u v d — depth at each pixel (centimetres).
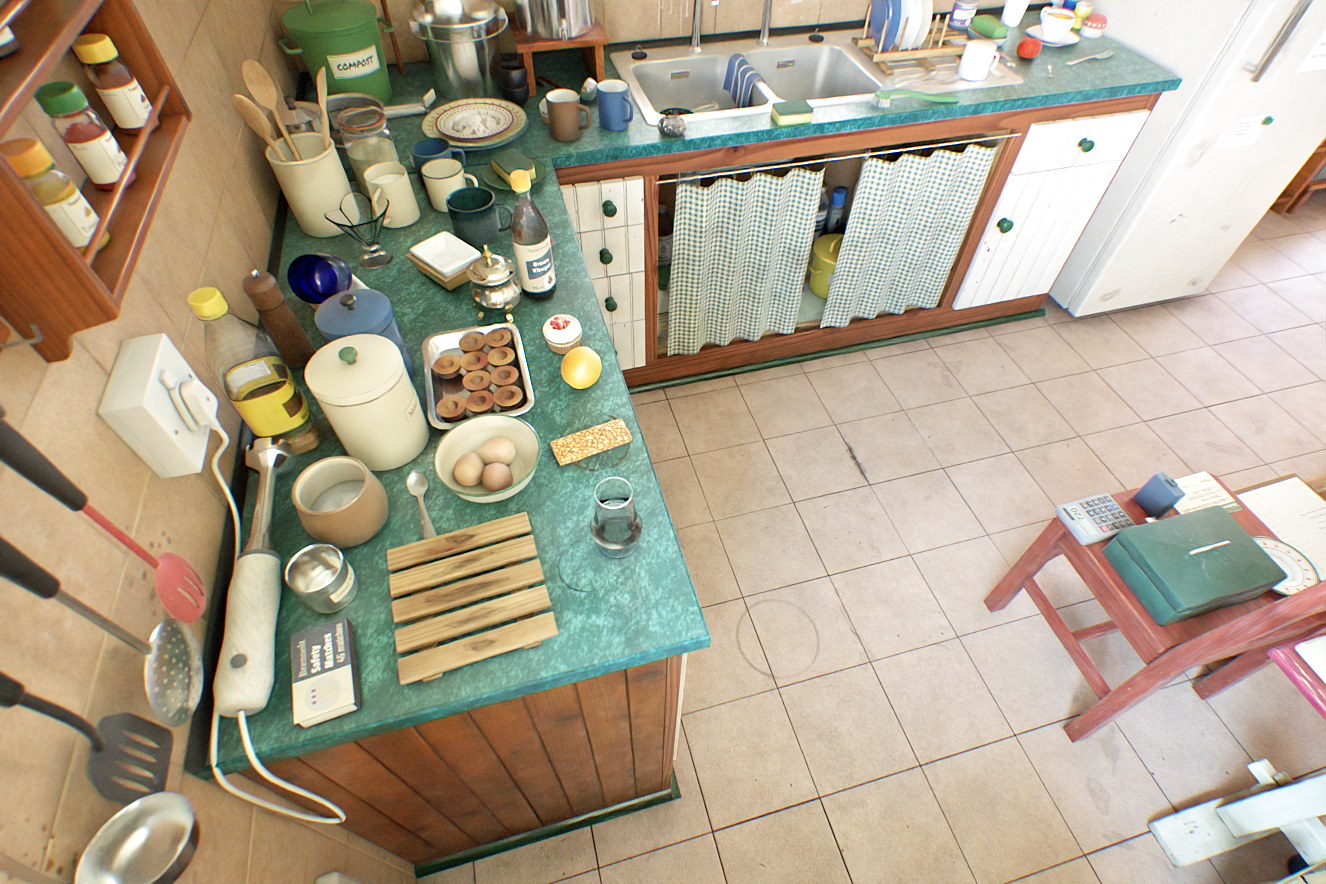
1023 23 219.6
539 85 183.8
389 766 93.4
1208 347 253.2
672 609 85.9
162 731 63.5
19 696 46.8
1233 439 224.0
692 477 211.2
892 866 144.8
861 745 160.6
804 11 208.5
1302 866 141.5
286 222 140.8
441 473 94.5
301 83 181.1
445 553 88.9
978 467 215.1
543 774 116.6
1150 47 208.1
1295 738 162.8
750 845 147.0
